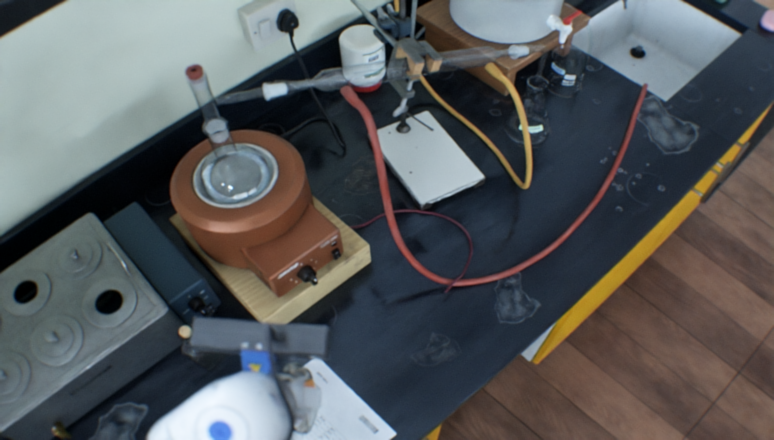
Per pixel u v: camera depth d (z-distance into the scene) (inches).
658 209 43.74
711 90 50.59
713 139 47.45
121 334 33.15
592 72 51.66
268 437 18.00
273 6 40.95
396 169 44.86
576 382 71.57
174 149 44.85
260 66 46.44
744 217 84.20
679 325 75.29
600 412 69.35
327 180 45.55
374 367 37.59
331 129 46.04
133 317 33.75
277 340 21.65
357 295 40.36
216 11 39.67
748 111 49.24
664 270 79.75
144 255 36.92
